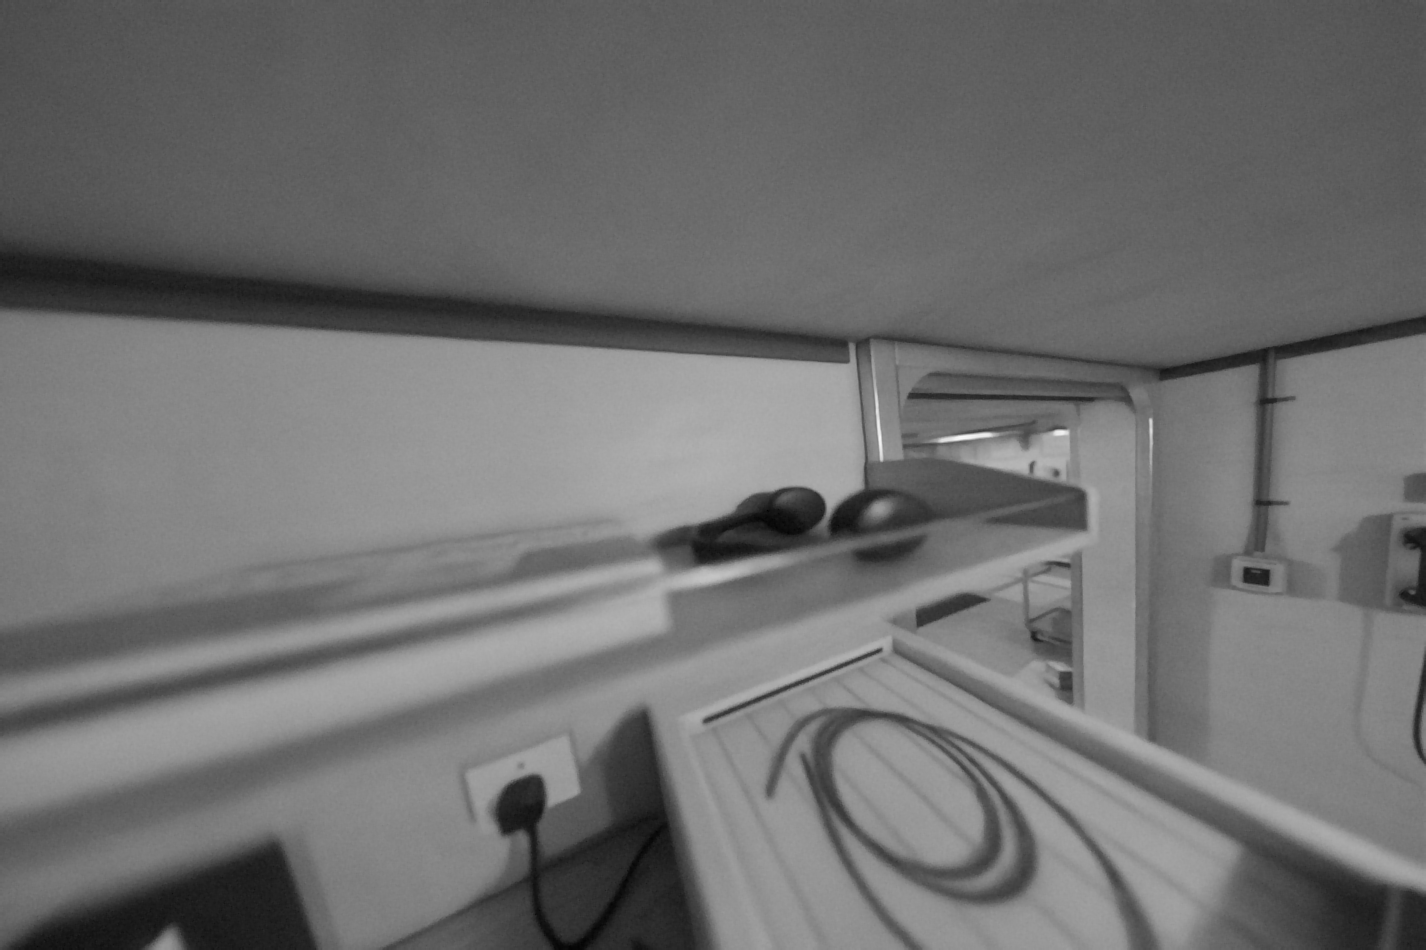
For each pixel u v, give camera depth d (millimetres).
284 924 222
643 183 175
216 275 214
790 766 261
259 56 114
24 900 70
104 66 113
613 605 140
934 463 366
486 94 130
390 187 165
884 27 120
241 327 225
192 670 93
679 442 352
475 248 211
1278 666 732
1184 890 170
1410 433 576
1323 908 160
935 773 245
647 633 147
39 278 188
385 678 110
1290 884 169
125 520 210
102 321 202
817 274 273
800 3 112
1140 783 223
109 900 155
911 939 159
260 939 208
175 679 83
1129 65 140
